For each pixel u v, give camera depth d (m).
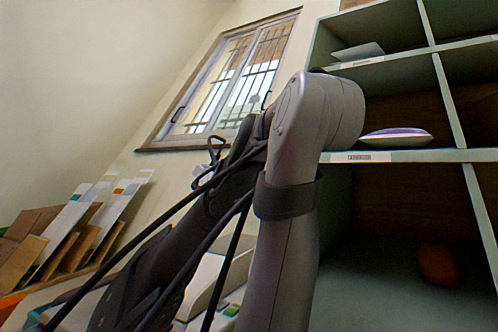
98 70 1.147
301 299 0.099
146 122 1.244
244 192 0.251
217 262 0.404
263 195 0.113
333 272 0.331
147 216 0.786
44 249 0.622
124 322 0.199
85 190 0.727
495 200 0.431
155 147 1.023
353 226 0.499
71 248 0.697
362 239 0.446
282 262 0.101
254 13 1.673
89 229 0.720
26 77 0.940
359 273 0.326
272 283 0.097
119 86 1.206
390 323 0.232
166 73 1.432
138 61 1.312
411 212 0.473
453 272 0.288
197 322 0.319
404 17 0.609
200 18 1.751
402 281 0.303
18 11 0.964
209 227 0.240
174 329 0.321
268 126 0.240
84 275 0.647
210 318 0.107
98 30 1.185
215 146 0.860
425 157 0.276
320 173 0.138
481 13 0.603
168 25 1.518
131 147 1.134
